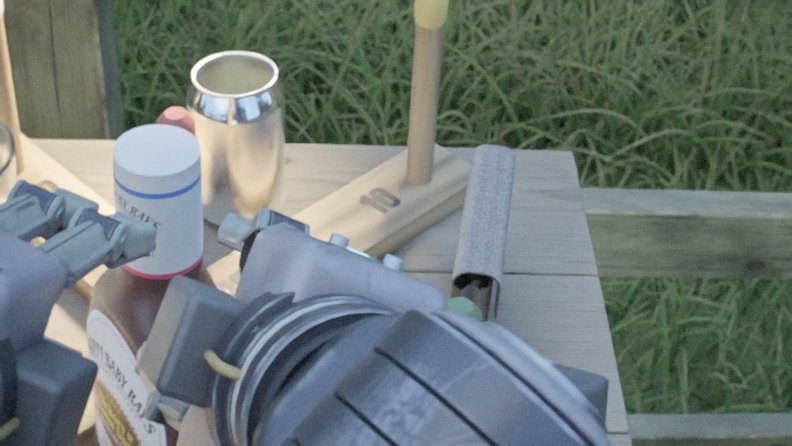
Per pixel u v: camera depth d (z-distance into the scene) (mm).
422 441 252
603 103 2421
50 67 1130
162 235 562
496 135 2384
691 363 2037
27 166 896
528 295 848
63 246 409
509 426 251
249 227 471
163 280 578
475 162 792
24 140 920
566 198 931
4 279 342
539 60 2271
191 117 691
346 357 314
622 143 2497
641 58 2259
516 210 917
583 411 263
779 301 2189
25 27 1101
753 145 2362
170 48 2364
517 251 882
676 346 2035
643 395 1990
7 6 1086
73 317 809
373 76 2419
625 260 1251
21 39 1109
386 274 363
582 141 2455
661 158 2501
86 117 1168
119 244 444
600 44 2502
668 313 2184
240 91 879
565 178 949
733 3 2748
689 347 2122
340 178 935
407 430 254
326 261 354
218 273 819
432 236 890
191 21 2563
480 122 2382
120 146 555
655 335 2141
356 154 959
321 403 279
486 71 2327
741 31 2570
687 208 1218
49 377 354
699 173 2503
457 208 910
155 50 2364
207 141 831
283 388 319
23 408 352
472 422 252
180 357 354
